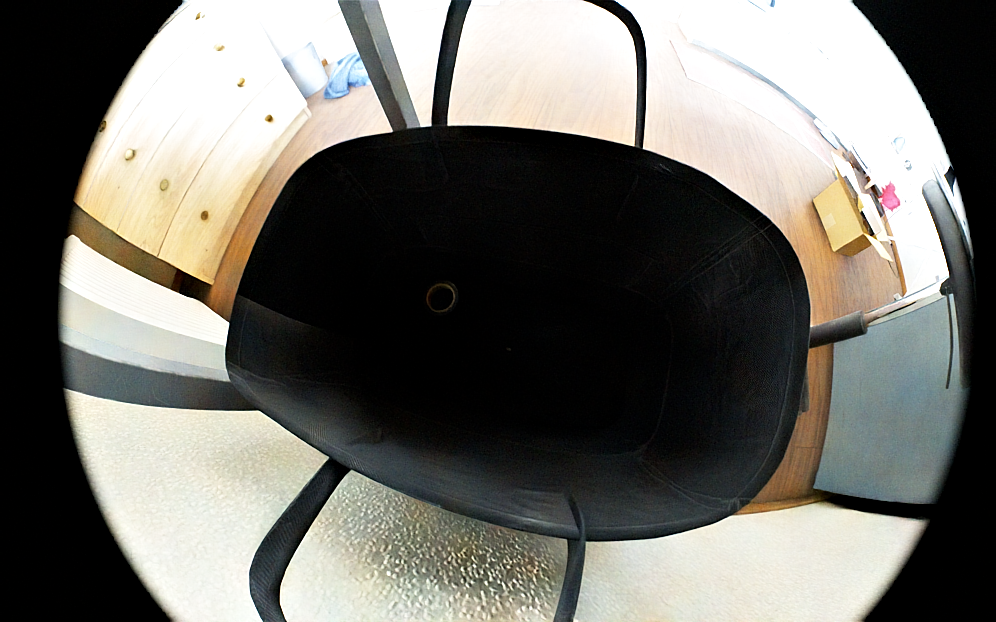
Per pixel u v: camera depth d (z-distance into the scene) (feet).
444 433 0.998
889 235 2.252
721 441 0.695
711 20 2.468
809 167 2.439
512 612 0.497
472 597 0.535
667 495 0.650
